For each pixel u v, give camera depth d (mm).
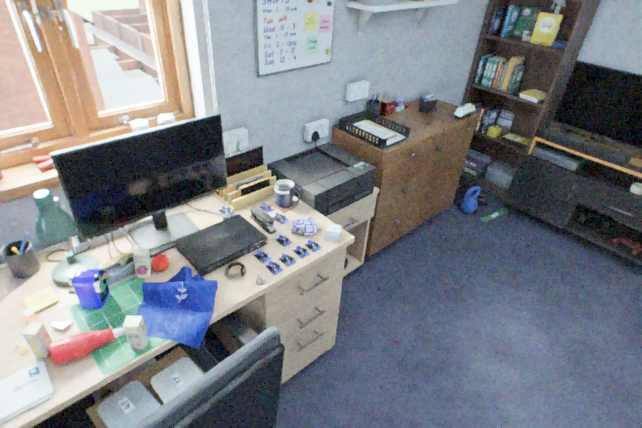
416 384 1876
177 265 1383
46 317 1178
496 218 3026
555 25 2597
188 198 1490
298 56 1868
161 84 1660
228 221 1532
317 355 1894
